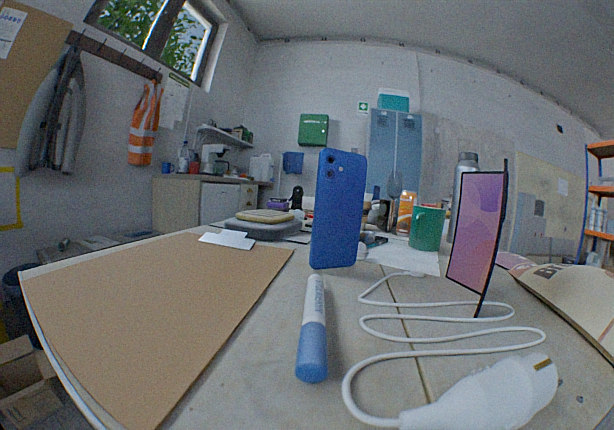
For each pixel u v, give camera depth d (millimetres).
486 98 2099
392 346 127
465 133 2246
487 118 2139
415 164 1972
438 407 52
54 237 595
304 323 135
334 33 2337
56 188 599
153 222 1449
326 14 1938
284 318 159
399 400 77
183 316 129
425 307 182
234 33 1993
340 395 84
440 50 2107
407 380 92
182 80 1491
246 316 154
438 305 182
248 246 323
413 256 370
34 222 449
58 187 613
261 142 2777
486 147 2182
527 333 102
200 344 106
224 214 1670
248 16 1972
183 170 1385
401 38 2157
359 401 80
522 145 2035
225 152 1983
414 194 557
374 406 75
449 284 237
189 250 276
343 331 147
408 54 2270
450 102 2242
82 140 734
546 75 1344
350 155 274
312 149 2661
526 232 1983
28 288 59
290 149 2713
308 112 2624
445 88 2230
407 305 184
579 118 1488
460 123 2246
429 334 137
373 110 1997
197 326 123
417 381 89
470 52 1897
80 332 66
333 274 266
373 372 102
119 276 153
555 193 1901
